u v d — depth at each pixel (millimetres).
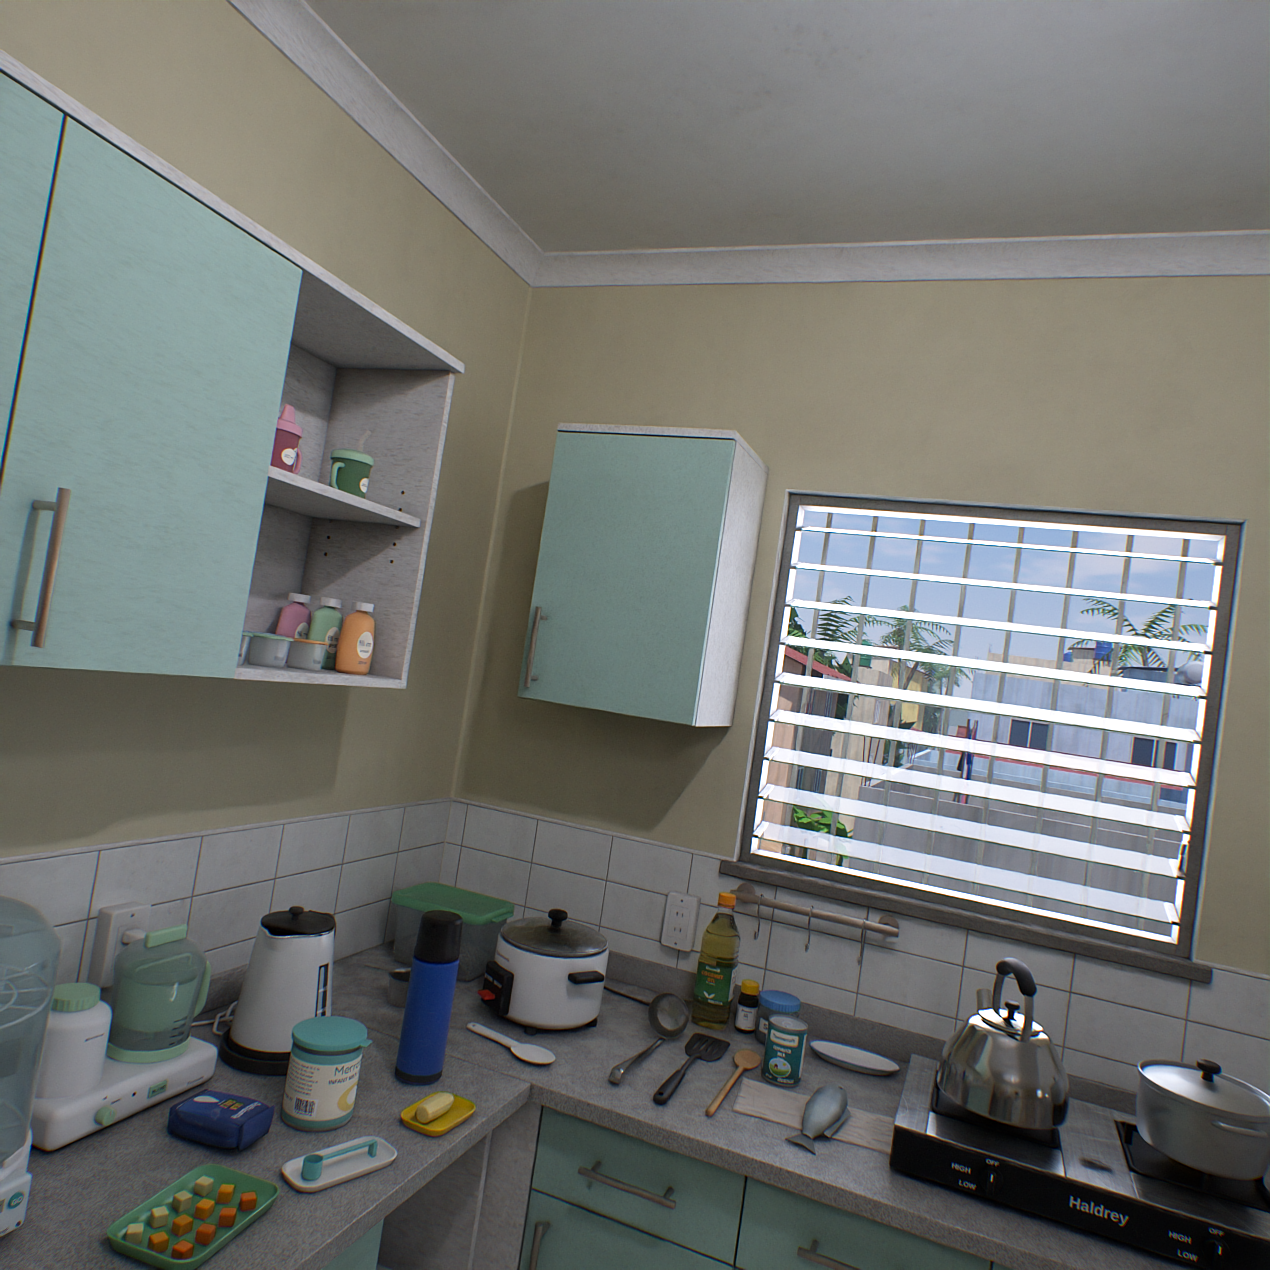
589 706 1923
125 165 1036
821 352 2127
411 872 2232
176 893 1580
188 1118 1245
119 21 1303
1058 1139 1480
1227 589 1822
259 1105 1279
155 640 1148
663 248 2223
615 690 1906
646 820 2172
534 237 2266
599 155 1859
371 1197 1187
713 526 1864
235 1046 1486
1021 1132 1486
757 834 2096
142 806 1497
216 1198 1134
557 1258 1566
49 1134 1169
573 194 2029
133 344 1072
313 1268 1070
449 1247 1575
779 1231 1443
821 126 1658
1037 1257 1280
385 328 1507
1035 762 1900
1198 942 1758
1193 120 1498
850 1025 1952
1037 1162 1382
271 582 1689
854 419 2086
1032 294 1975
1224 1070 1723
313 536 1762
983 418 1987
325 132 1689
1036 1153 1411
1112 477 1887
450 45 1585
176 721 1539
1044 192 1760
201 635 1213
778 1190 1449
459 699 2342
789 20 1408
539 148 1865
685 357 2247
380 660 1681
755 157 1785
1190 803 1834
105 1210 1087
